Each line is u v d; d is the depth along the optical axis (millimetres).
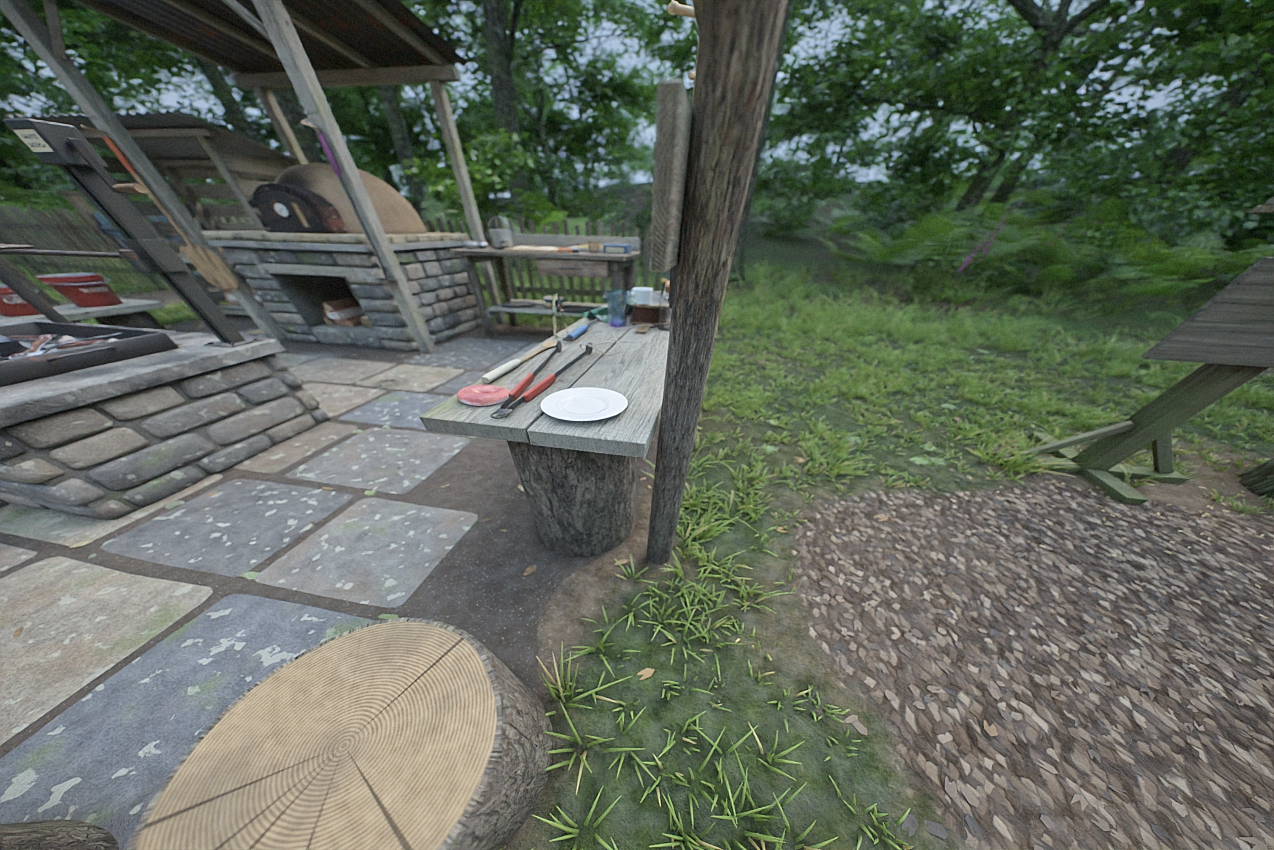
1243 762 661
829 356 2679
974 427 1713
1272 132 5404
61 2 9370
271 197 2106
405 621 501
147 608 874
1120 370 2476
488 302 4131
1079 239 4744
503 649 808
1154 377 2412
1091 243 4498
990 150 6265
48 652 782
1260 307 949
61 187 5114
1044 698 747
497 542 1078
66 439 994
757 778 630
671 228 357
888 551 1082
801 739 679
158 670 755
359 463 1410
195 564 986
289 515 1156
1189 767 654
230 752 375
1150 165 6197
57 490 1000
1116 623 895
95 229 4026
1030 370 2414
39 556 1000
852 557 1059
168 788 350
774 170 11991
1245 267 3622
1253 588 994
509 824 492
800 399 2037
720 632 854
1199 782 636
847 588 967
